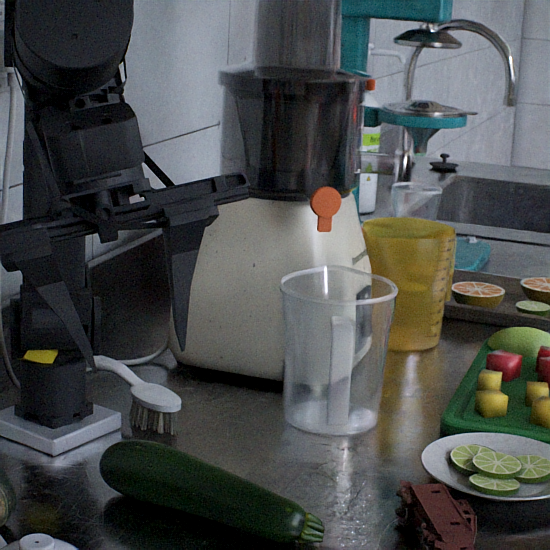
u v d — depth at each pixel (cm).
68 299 65.8
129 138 58.7
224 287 123.2
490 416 115.8
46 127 59.4
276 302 121.8
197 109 163.1
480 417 115.7
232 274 122.8
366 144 206.7
